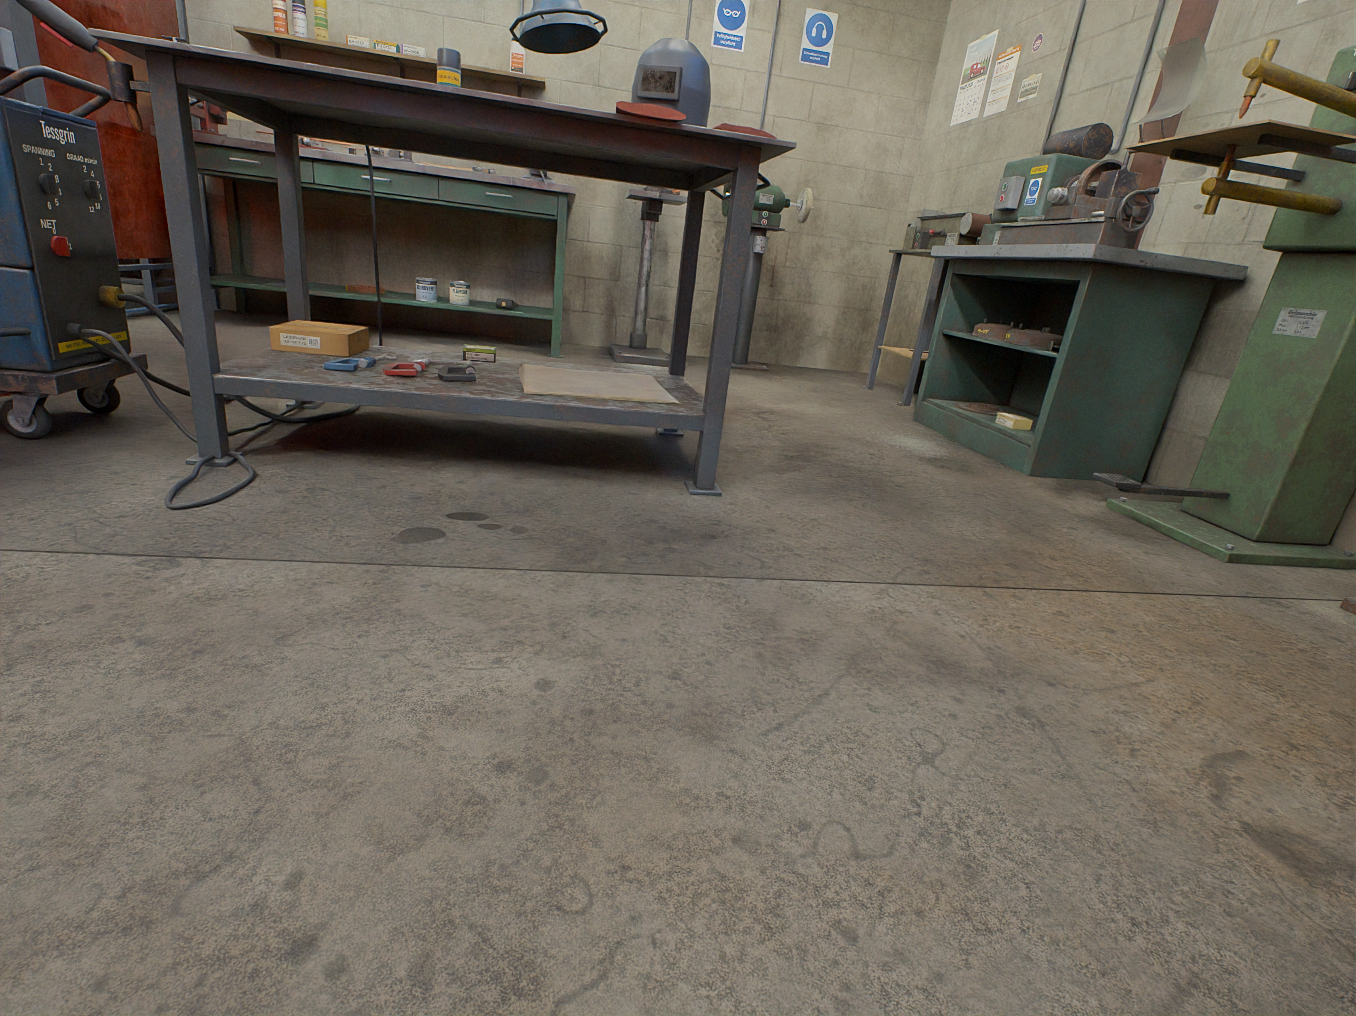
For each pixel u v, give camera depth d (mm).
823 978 603
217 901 605
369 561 1255
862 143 4386
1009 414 2797
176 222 1454
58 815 669
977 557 1641
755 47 4101
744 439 2525
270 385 1603
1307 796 924
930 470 2407
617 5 3920
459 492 1650
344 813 712
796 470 2199
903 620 1280
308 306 2158
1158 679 1180
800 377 4315
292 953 570
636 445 2263
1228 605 1538
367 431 2052
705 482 1854
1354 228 1683
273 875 635
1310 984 653
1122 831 819
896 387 4396
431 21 3815
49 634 939
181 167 1421
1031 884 728
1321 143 1532
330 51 3759
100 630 961
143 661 908
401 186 3498
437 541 1371
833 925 654
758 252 4180
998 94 3662
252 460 1694
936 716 999
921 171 4415
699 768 838
